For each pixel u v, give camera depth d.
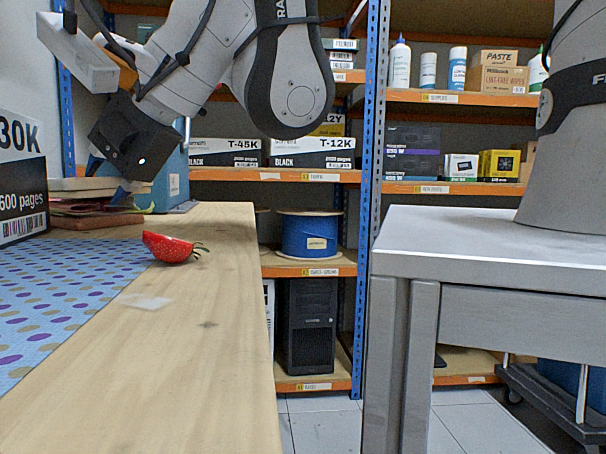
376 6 1.365
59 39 0.321
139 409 0.110
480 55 1.531
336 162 1.469
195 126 1.830
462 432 1.387
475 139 1.988
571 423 1.209
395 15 1.664
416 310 0.214
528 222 0.342
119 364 0.136
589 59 0.303
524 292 0.199
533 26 1.764
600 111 0.298
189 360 0.140
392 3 1.550
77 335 0.159
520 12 1.620
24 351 0.143
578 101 0.307
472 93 1.454
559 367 1.398
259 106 0.376
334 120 1.650
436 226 0.327
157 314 0.185
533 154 1.656
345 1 1.624
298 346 1.565
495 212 0.482
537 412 1.520
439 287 0.210
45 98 1.238
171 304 0.199
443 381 1.613
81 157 1.502
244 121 1.851
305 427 1.397
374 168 1.448
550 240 0.262
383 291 0.218
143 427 0.102
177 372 0.131
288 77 0.361
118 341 0.154
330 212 1.559
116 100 0.439
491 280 0.200
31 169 0.379
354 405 1.538
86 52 0.317
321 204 1.949
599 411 1.256
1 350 0.143
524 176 1.611
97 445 0.095
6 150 0.332
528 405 1.564
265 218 1.929
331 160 1.465
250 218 0.603
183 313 0.187
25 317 0.176
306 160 1.453
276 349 1.814
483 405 1.555
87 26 1.554
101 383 0.123
